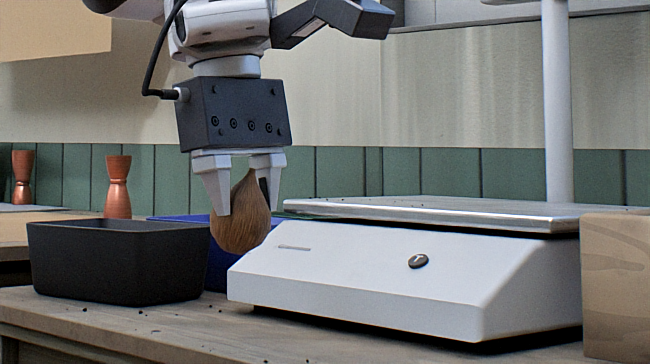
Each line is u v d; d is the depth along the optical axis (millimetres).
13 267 2020
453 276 925
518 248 924
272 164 909
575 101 1304
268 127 910
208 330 989
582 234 894
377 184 1526
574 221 942
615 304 868
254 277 1071
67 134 2133
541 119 1337
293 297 1029
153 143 1922
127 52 2004
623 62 1261
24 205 2116
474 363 853
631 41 1256
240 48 881
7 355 1172
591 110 1287
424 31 1485
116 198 1688
